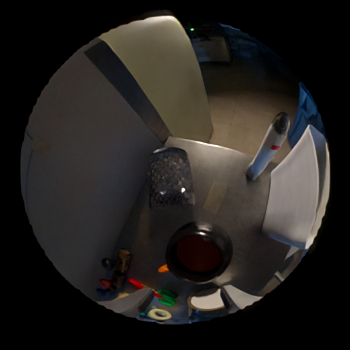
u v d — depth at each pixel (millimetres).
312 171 54
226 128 1271
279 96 1124
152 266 198
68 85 78
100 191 189
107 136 173
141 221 249
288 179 109
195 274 150
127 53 234
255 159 151
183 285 160
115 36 136
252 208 179
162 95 465
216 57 1752
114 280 177
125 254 207
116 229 246
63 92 77
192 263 168
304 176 70
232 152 233
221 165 232
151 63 336
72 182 137
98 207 191
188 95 643
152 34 236
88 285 143
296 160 92
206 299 101
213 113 1425
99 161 174
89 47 53
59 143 104
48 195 98
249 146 1091
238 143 1150
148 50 286
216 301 87
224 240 137
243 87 1434
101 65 103
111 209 221
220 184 219
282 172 133
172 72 453
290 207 87
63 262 97
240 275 133
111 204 219
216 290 125
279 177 142
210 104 1509
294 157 98
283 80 1174
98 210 192
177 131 669
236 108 1326
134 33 178
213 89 1629
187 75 559
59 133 100
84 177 155
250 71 1560
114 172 208
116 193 225
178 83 523
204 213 210
